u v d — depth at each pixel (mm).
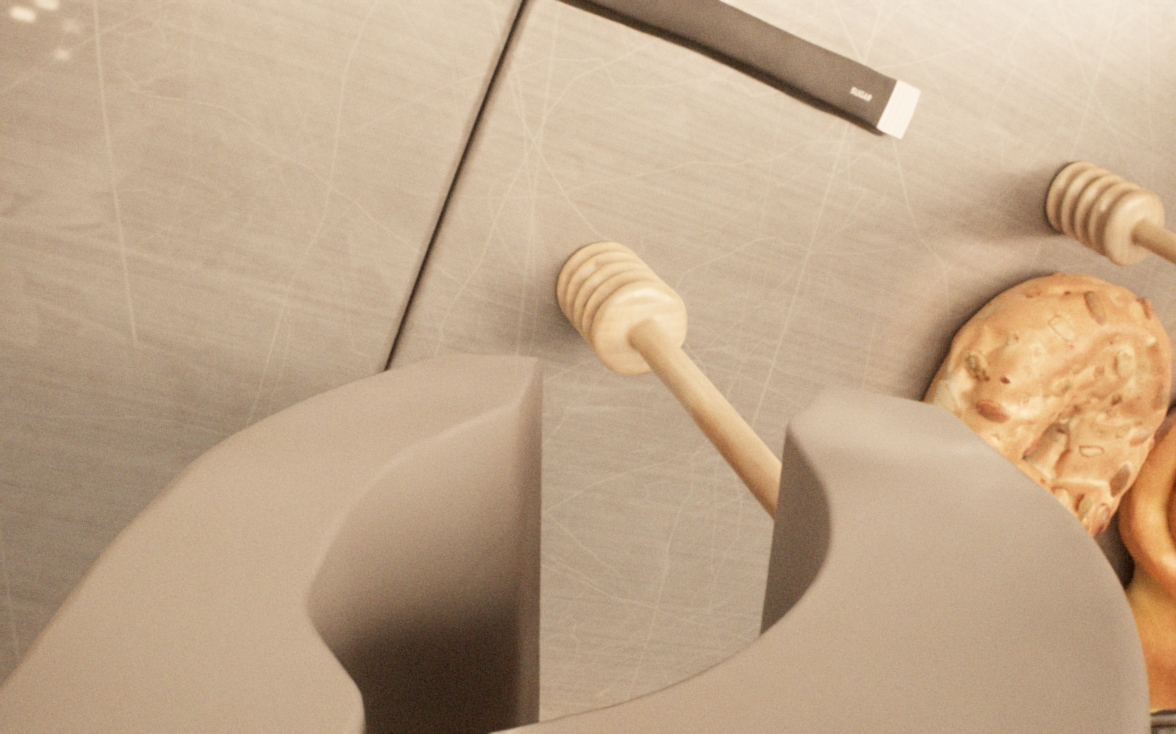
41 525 222
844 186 254
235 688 64
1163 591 342
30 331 203
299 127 205
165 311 212
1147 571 341
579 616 287
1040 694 66
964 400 279
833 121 245
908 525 86
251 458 92
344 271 222
